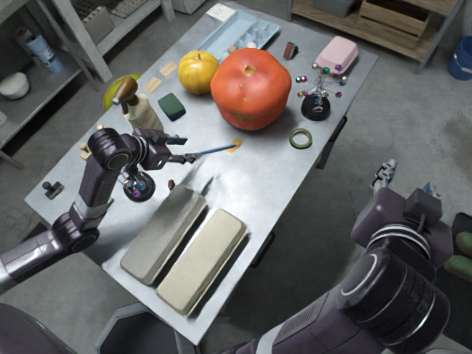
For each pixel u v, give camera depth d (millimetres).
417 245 290
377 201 331
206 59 998
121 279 846
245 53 907
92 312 1659
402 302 226
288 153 980
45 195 960
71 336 1609
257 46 1194
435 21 2187
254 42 1184
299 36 1207
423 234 300
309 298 1610
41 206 966
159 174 983
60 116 2298
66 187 989
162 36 2596
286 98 900
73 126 2244
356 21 2302
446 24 1803
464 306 1516
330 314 274
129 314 1401
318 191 1870
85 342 1591
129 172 739
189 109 1088
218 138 1025
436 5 1787
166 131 1054
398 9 2237
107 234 908
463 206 1753
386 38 2169
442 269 1608
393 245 280
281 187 931
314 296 1612
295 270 1679
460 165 1868
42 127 2267
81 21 2155
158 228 831
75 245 756
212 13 1309
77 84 2432
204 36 1249
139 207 938
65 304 1687
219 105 912
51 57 2067
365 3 2048
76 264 1785
